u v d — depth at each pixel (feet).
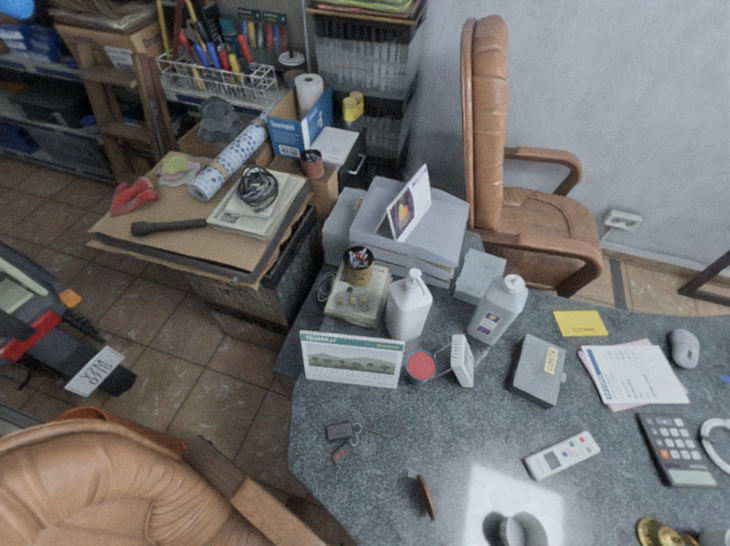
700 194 5.237
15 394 4.995
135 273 6.308
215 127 4.368
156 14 4.941
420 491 2.311
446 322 3.111
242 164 4.383
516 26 4.349
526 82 4.803
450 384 2.775
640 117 4.696
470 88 3.163
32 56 5.408
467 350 2.637
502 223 5.137
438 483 2.366
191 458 2.775
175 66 4.755
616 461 2.459
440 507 2.285
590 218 5.157
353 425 2.566
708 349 2.983
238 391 5.057
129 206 3.718
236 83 4.896
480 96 3.163
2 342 2.825
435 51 4.862
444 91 5.251
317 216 4.608
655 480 2.391
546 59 4.520
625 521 2.251
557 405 2.686
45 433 1.938
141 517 2.356
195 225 3.494
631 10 3.903
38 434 1.916
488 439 2.535
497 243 4.205
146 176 4.046
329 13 3.883
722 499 2.329
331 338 2.395
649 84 4.380
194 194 3.739
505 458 2.462
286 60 4.664
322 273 4.147
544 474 2.352
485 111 3.205
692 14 3.774
